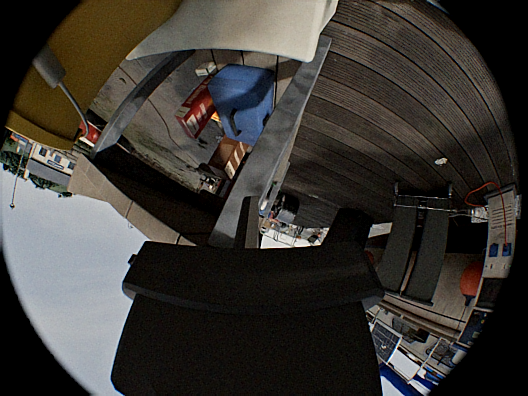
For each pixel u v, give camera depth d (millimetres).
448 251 831
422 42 149
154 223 206
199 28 140
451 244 850
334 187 1705
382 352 786
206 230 331
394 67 332
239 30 138
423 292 478
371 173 1098
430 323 496
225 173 888
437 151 493
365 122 704
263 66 433
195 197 1046
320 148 1167
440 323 388
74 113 68
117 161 380
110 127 296
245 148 1037
